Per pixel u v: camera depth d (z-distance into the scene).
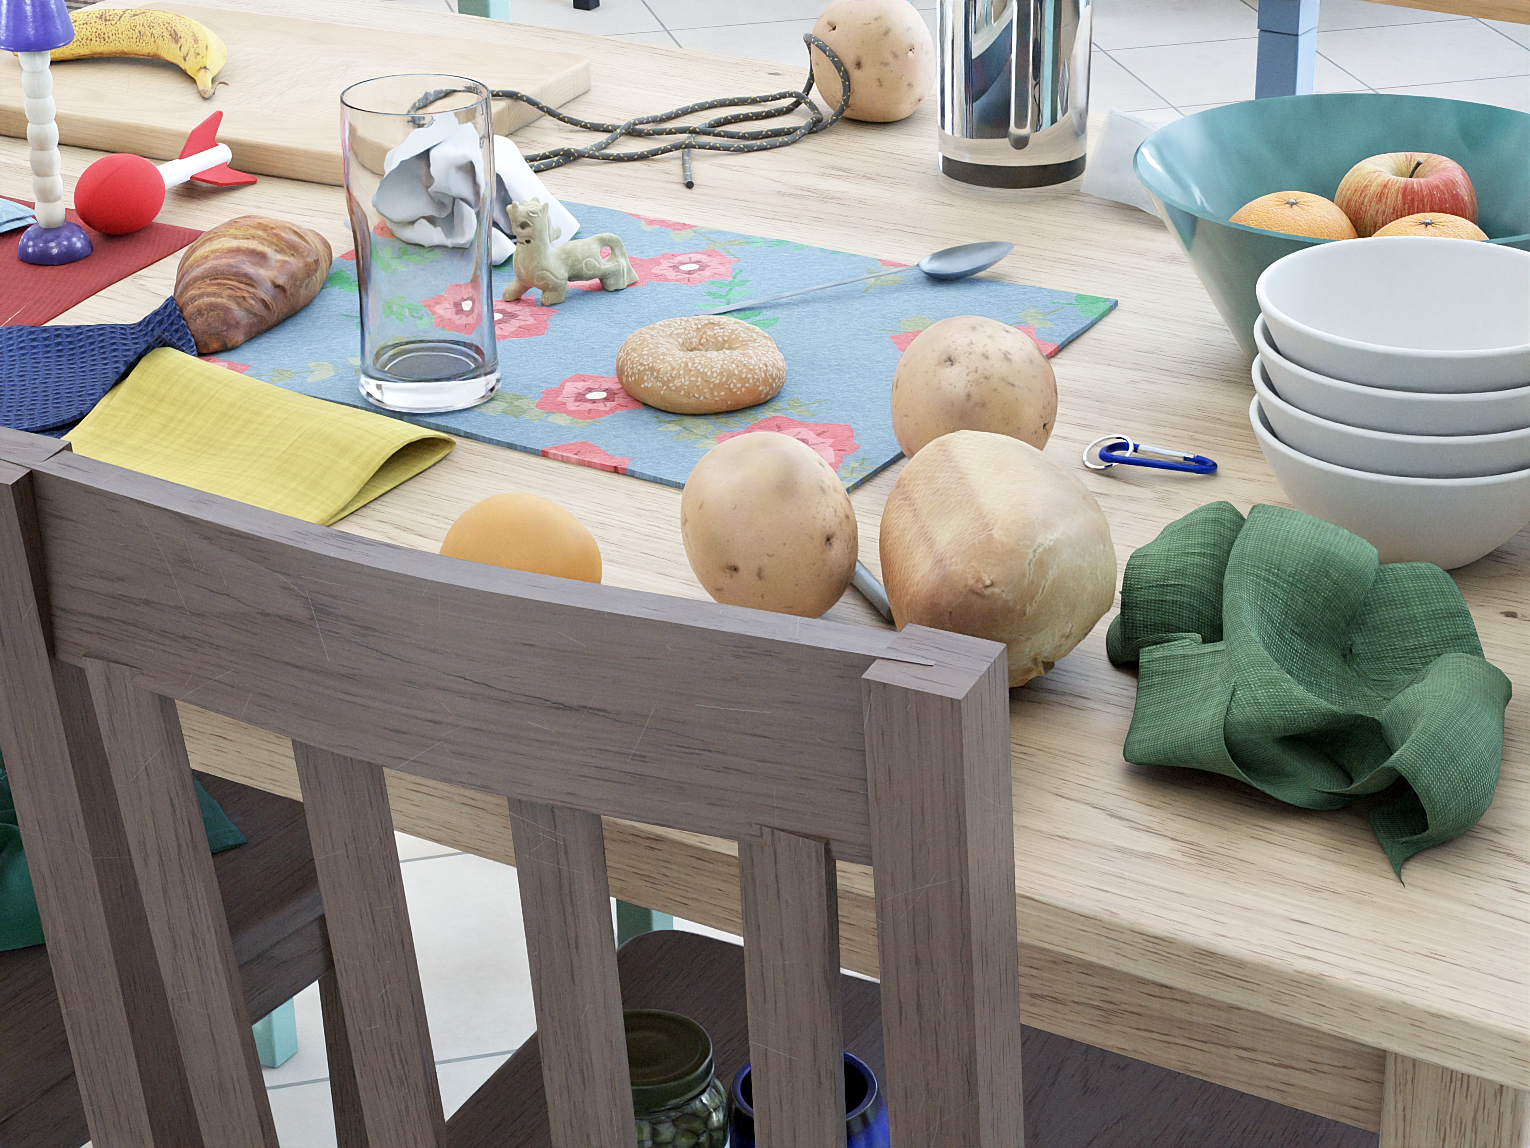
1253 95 4.658
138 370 1.600
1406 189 1.635
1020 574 1.258
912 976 1.035
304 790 1.132
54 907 1.237
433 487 1.534
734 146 1.998
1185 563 1.323
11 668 1.177
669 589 1.427
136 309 1.763
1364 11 5.059
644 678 1.027
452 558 1.061
